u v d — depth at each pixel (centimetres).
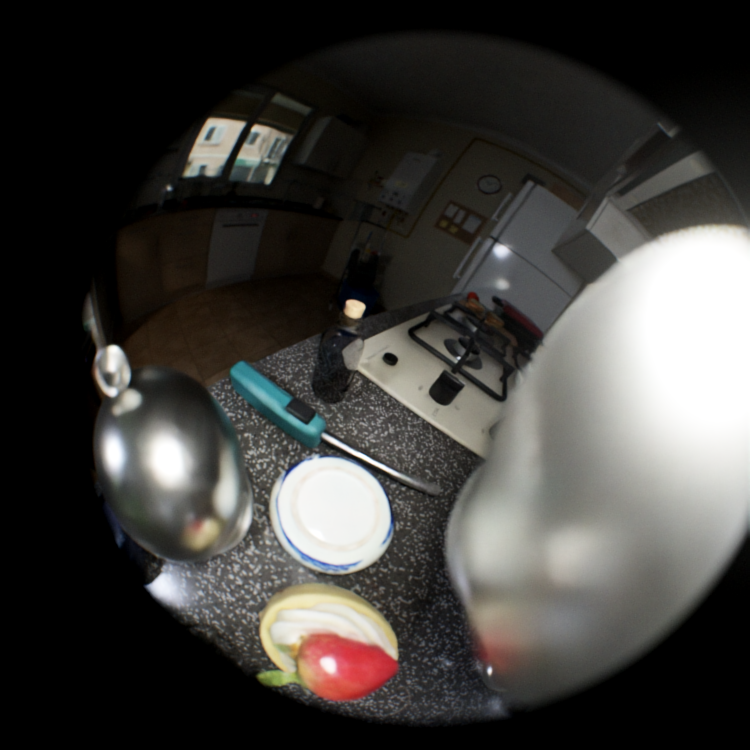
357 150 142.9
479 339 53.4
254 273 157.9
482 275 119.3
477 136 116.1
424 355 34.0
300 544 6.3
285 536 6.3
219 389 12.1
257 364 16.5
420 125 119.8
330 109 68.6
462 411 28.0
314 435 13.1
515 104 48.4
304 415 12.8
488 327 64.8
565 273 100.2
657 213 20.0
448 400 26.1
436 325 47.7
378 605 7.6
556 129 57.5
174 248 46.6
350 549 7.2
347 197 193.0
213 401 6.0
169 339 61.5
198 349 78.5
